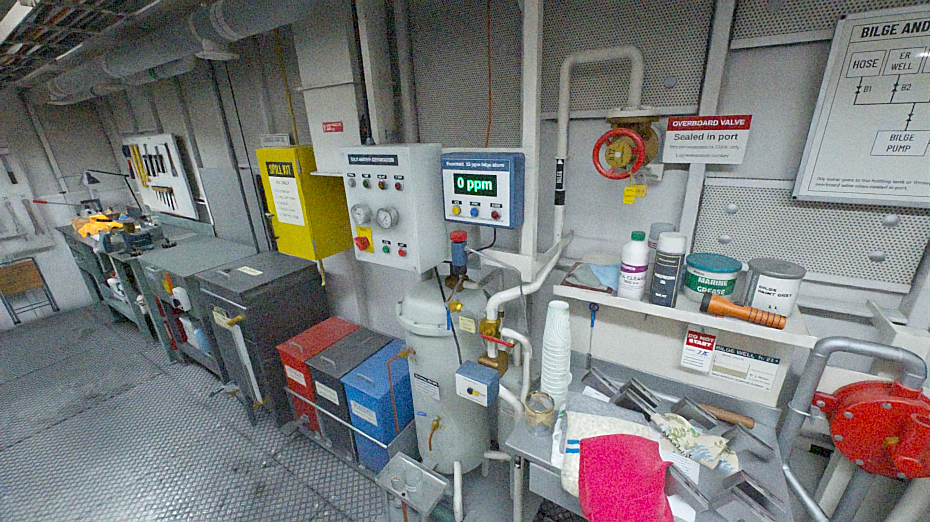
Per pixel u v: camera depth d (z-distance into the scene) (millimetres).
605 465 817
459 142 1499
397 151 974
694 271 950
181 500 1763
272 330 2004
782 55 929
